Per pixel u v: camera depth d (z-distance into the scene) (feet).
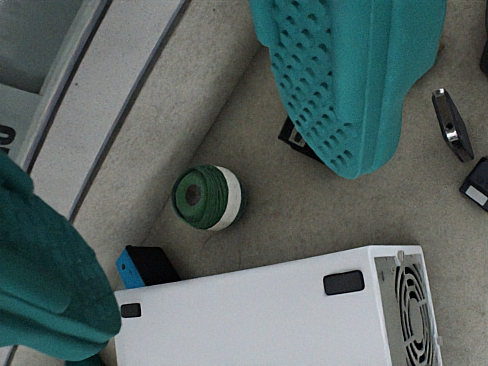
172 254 1.787
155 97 1.472
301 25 0.200
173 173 1.769
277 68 0.265
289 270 0.895
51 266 0.200
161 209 1.858
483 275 1.059
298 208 1.447
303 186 1.447
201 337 1.016
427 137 1.209
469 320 1.062
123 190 1.641
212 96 1.646
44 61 0.432
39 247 0.203
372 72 0.172
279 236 1.478
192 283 1.061
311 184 1.429
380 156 0.237
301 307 0.865
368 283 0.786
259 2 0.211
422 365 0.943
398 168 1.253
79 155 1.408
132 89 1.432
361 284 0.785
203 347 1.008
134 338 1.166
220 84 1.634
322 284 0.844
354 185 1.334
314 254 1.386
